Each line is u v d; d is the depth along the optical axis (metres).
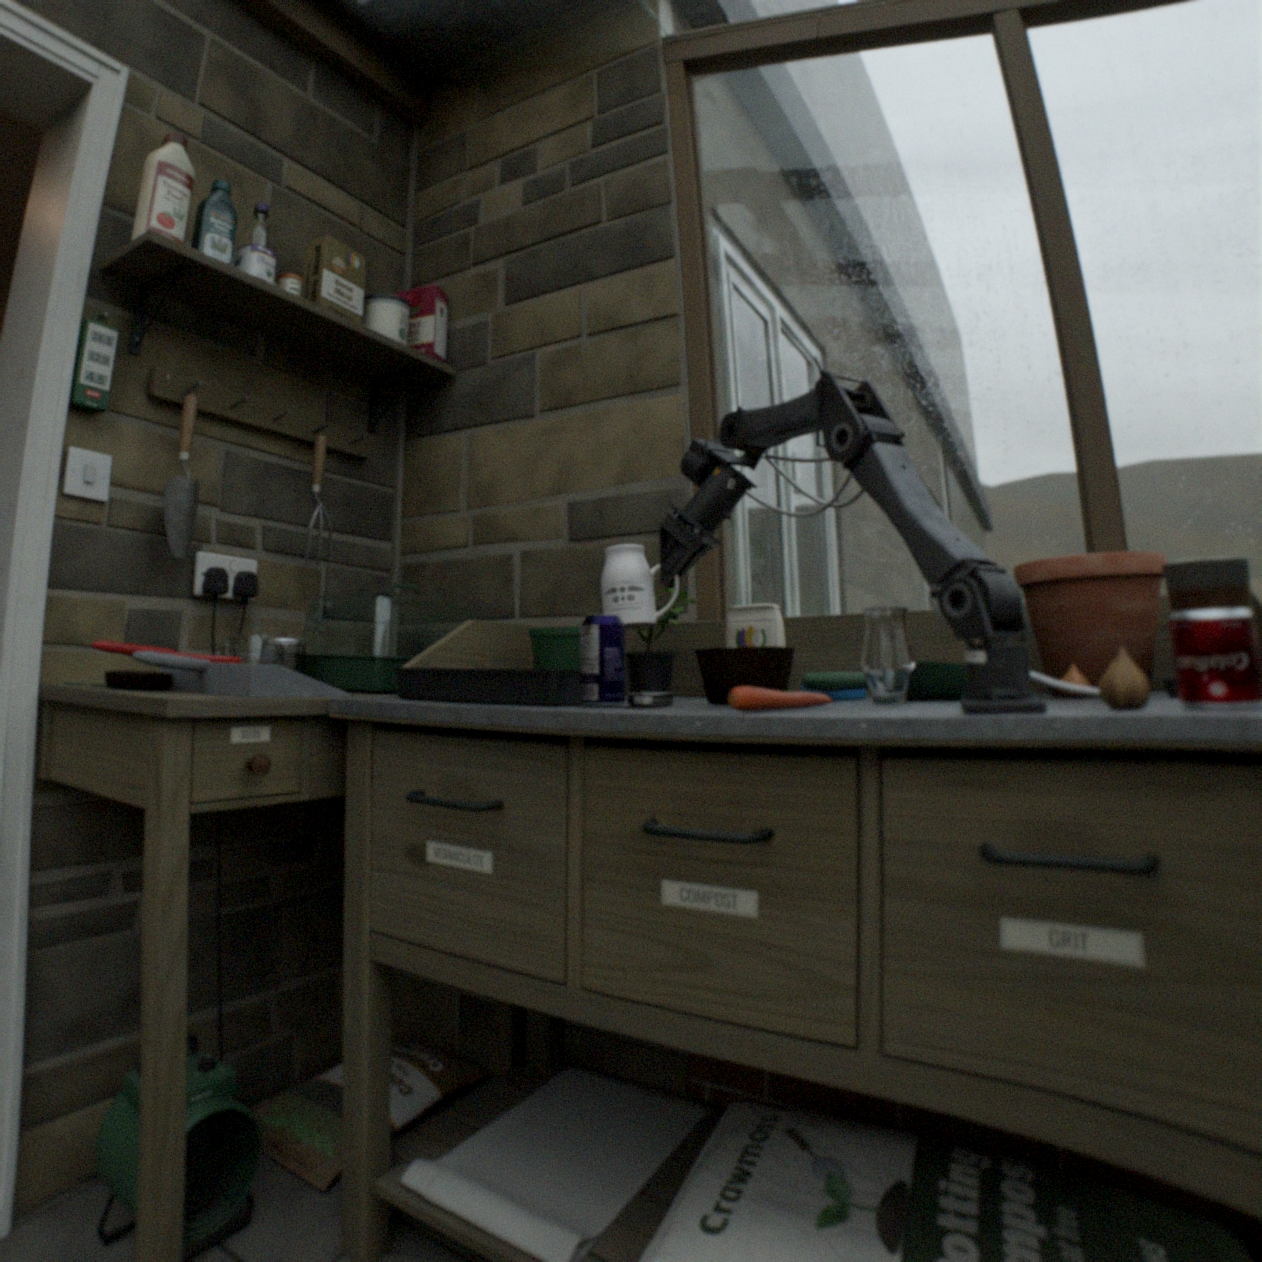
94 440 1.405
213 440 1.629
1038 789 0.684
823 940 0.774
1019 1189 0.848
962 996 0.686
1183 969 0.593
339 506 1.886
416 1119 1.399
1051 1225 0.797
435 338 1.966
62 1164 1.165
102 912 1.300
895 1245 0.805
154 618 1.468
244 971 1.515
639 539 1.636
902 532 0.886
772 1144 1.020
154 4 1.578
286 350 1.803
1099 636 0.929
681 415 1.624
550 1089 1.354
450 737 1.111
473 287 2.027
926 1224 0.821
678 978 0.857
